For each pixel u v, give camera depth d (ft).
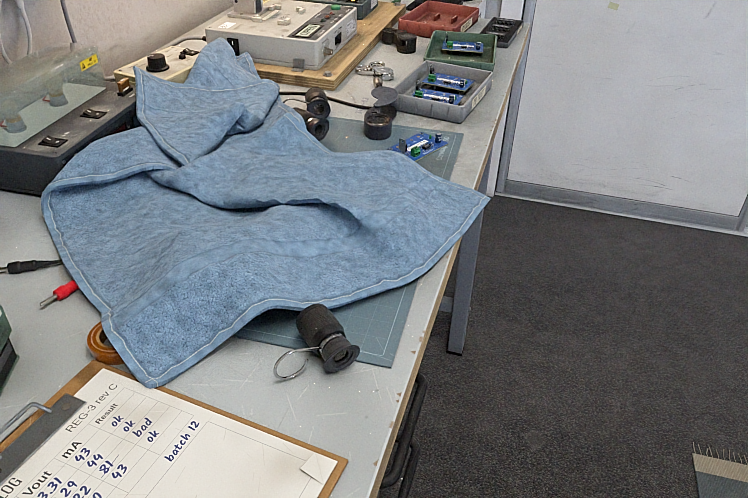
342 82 3.267
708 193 7.273
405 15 3.961
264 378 1.631
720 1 6.179
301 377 1.636
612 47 6.698
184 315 1.668
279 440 1.460
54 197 2.179
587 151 7.410
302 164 2.307
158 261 1.820
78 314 1.812
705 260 6.967
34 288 1.900
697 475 4.752
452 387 5.419
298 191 2.111
